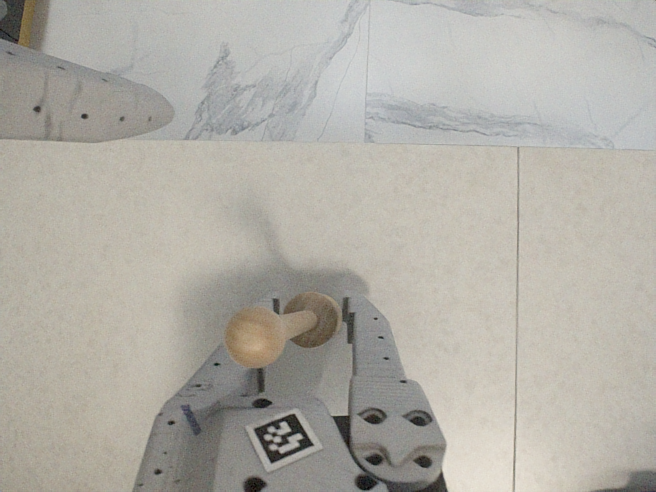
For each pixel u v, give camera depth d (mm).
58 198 218
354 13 1174
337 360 198
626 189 195
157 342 206
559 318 192
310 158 209
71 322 211
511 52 1126
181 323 206
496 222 199
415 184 204
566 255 195
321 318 175
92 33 1236
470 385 192
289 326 119
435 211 202
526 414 189
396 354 145
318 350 200
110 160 218
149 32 1220
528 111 1107
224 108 1177
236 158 212
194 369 203
